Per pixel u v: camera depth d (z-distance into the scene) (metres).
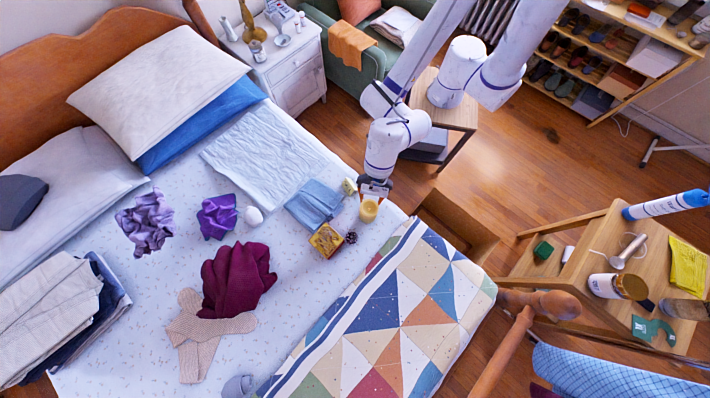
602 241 0.891
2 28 0.809
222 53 1.028
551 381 0.639
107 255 0.922
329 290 0.874
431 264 0.887
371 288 0.857
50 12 0.863
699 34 1.216
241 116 1.164
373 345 0.794
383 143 0.634
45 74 0.907
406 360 0.777
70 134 1.006
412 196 1.640
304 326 0.831
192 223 0.969
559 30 1.556
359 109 1.913
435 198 1.428
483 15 1.908
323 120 1.876
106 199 0.925
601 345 1.311
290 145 1.094
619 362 1.281
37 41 0.842
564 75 1.937
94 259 0.862
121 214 0.837
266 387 0.744
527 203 1.616
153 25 1.053
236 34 1.345
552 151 1.763
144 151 0.879
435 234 0.946
